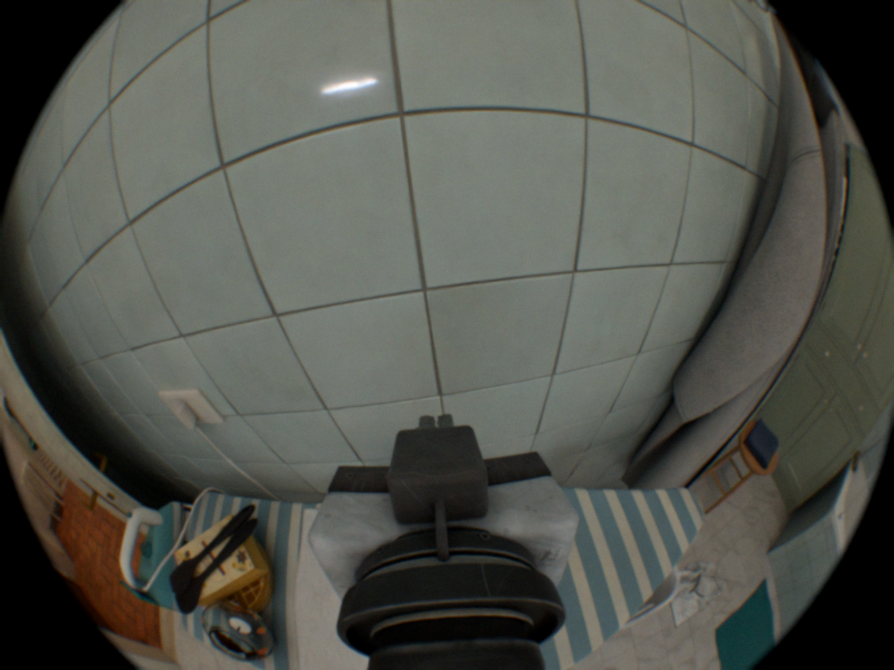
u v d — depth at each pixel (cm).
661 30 10.2
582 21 11.6
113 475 53.7
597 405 43.6
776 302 19.4
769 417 84.7
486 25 12.5
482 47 13.7
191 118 12.2
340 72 13.8
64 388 24.1
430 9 11.3
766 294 20.7
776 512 53.3
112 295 18.5
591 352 34.7
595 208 22.7
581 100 16.5
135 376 26.7
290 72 12.8
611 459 64.3
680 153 18.9
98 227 13.2
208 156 14.9
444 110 17.0
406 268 24.5
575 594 25.7
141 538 68.8
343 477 10.9
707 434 37.1
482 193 21.2
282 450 40.4
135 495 63.6
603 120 17.7
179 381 28.6
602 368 37.3
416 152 18.6
